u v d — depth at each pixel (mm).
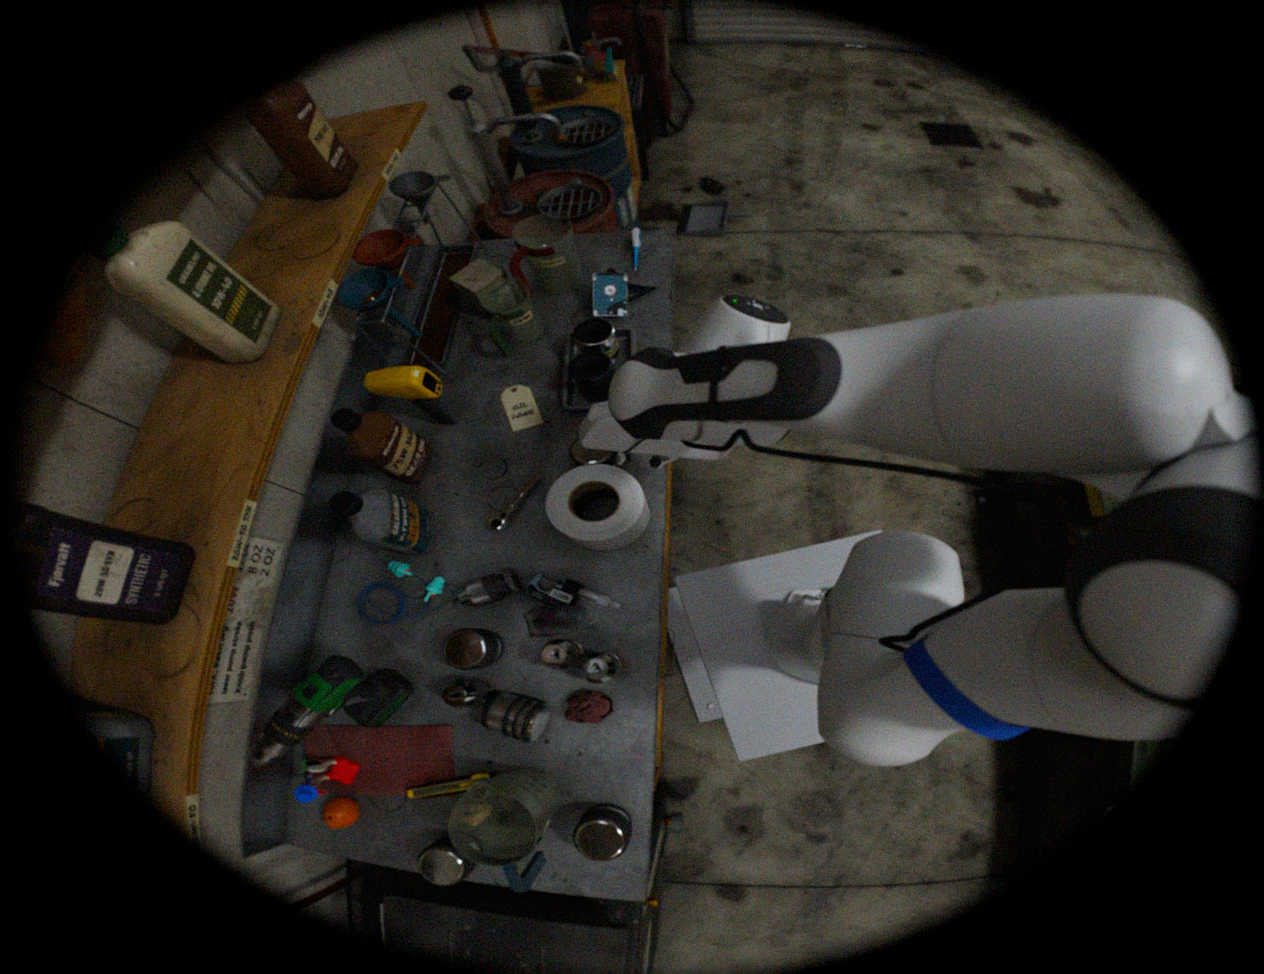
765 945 1292
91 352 510
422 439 978
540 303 1132
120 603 417
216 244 669
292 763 815
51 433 469
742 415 346
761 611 810
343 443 986
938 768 1445
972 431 249
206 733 659
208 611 478
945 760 1452
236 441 553
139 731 416
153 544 454
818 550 836
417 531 879
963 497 1753
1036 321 217
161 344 606
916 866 1340
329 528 949
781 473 1859
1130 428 189
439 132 1266
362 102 933
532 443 1000
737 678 776
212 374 598
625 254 1162
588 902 820
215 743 672
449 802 771
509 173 1675
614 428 640
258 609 776
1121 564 162
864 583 461
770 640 779
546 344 1086
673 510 1850
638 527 853
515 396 1043
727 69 2930
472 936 678
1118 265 2061
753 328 482
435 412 978
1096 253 2097
